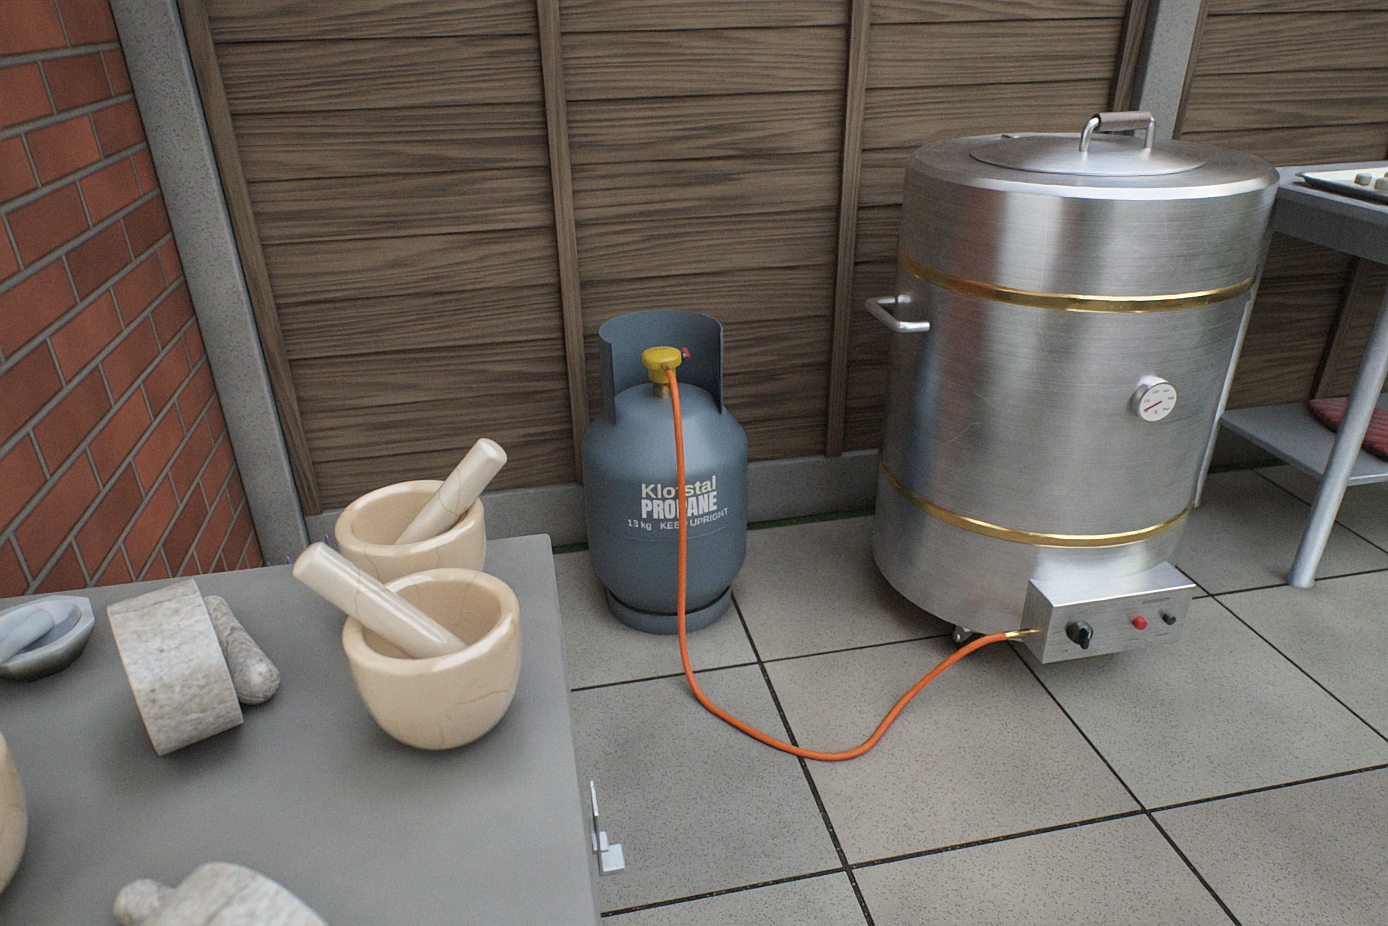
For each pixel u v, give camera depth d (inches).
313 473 74.44
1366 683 64.10
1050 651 60.25
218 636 31.10
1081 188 50.06
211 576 36.33
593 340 74.76
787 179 71.87
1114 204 49.59
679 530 62.93
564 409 76.89
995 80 71.53
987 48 70.40
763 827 54.09
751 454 82.41
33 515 41.80
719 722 61.87
